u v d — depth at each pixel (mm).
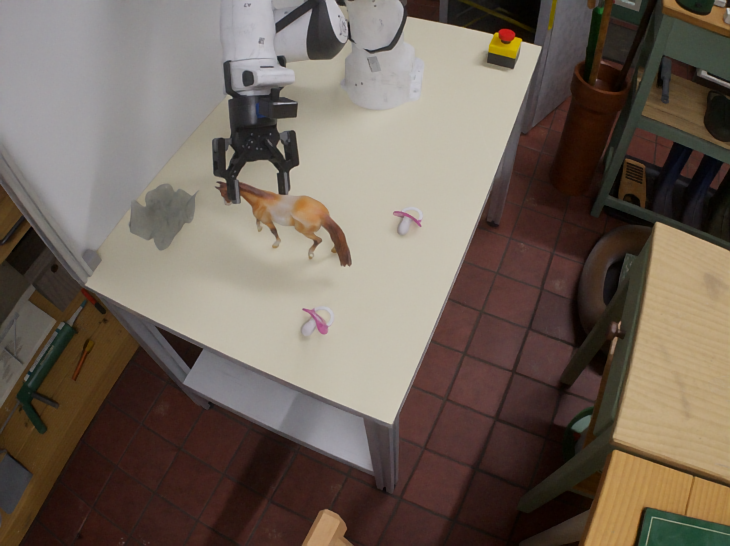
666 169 1765
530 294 1666
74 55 721
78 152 813
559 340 1571
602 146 1685
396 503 1329
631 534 599
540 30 1661
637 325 809
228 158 1054
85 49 738
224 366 1319
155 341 1148
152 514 1316
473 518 1292
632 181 1854
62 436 1238
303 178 1010
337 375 783
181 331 835
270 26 735
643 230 1596
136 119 925
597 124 1589
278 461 1405
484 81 1161
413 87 1139
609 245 1615
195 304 863
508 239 1791
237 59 725
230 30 715
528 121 2004
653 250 876
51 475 1223
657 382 739
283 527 1300
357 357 798
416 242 913
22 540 1246
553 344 1563
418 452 1405
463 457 1389
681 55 1194
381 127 1082
